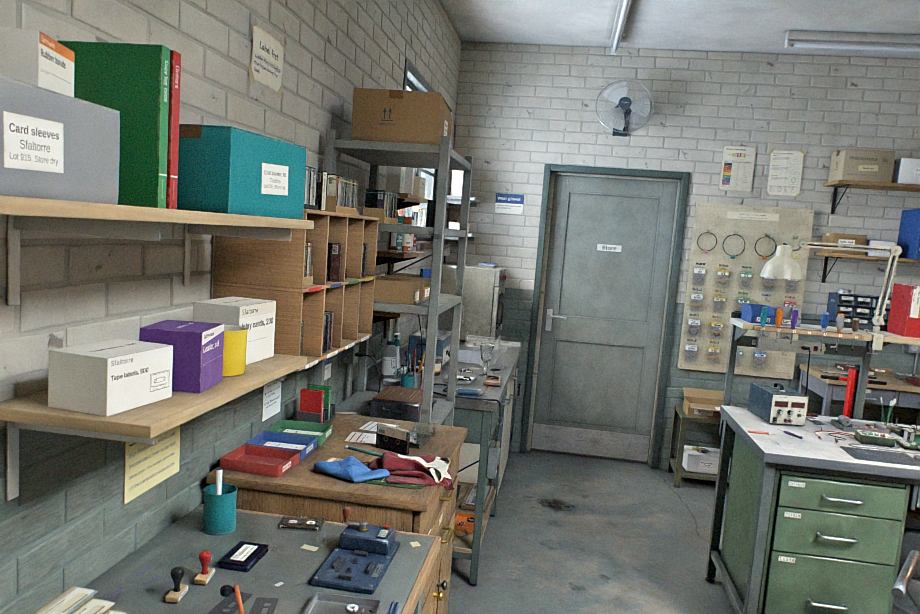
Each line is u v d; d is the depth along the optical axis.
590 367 5.182
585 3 3.992
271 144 1.427
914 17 3.817
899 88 4.609
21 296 1.151
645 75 4.831
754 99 4.745
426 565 1.533
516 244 5.074
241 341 1.419
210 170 1.316
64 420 1.069
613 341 5.127
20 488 1.187
